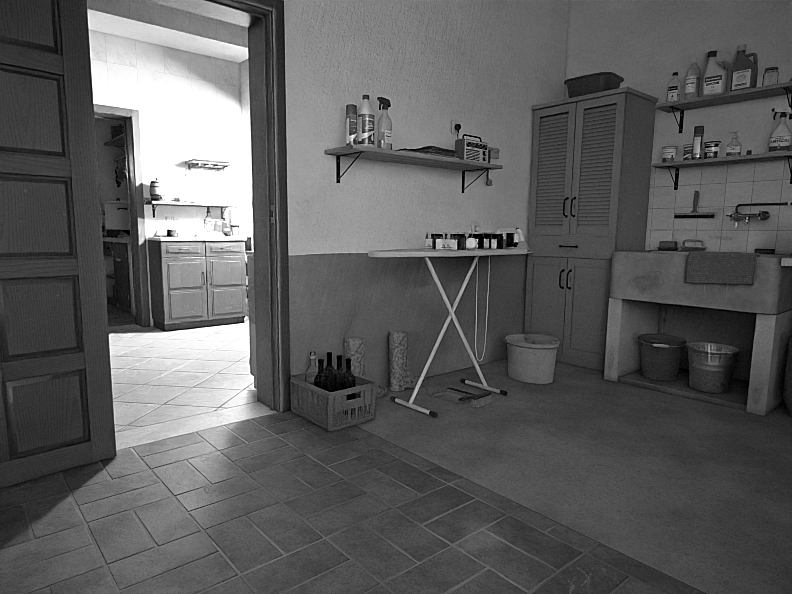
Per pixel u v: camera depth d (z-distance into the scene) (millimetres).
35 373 2015
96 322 2149
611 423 2727
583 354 3796
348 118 2720
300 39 2682
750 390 2893
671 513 1856
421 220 3367
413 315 3414
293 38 2657
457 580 1489
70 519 1782
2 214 1893
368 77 2979
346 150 2705
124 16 4425
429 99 3296
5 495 1938
